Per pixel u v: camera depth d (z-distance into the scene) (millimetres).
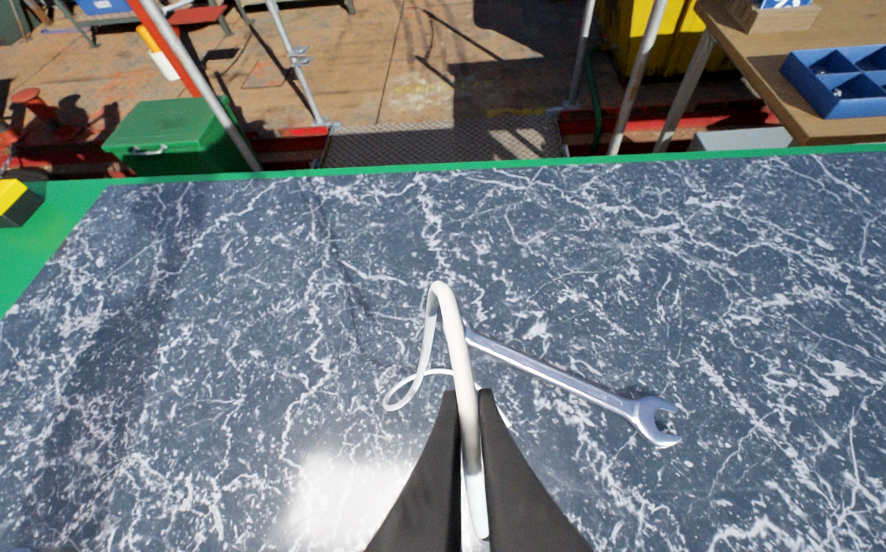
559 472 384
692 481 370
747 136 1365
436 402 435
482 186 631
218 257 590
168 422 447
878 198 548
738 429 393
